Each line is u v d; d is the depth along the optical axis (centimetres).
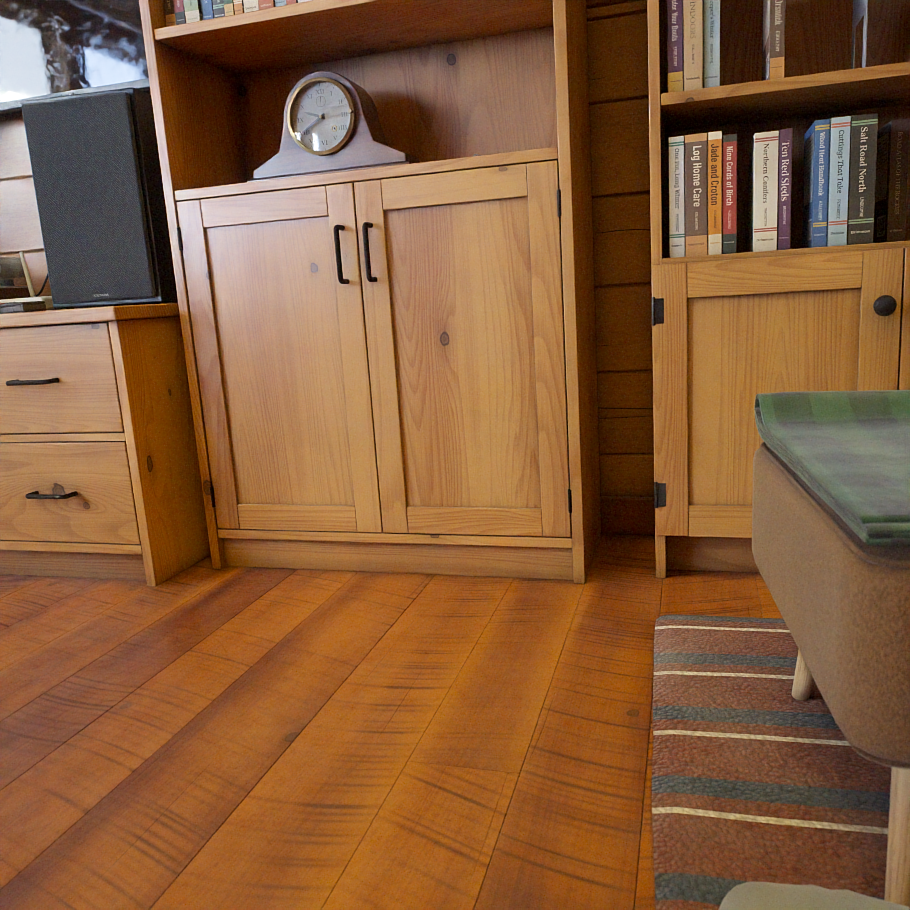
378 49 168.7
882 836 78.9
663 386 143.4
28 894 79.5
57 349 160.7
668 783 89.6
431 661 124.4
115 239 165.6
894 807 68.8
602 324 173.7
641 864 78.2
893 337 131.6
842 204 132.5
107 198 164.0
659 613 136.9
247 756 101.4
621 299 171.6
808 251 134.2
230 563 176.3
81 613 154.1
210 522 173.1
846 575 62.1
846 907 62.4
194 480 179.4
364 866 80.4
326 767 97.9
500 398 150.5
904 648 59.0
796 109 146.7
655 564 160.5
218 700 116.4
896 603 58.5
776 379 138.7
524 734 102.3
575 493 149.1
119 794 95.1
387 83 172.4
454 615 141.6
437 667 122.3
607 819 85.1
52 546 171.6
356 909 74.8
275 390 163.3
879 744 61.1
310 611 147.7
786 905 63.7
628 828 83.4
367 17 149.1
